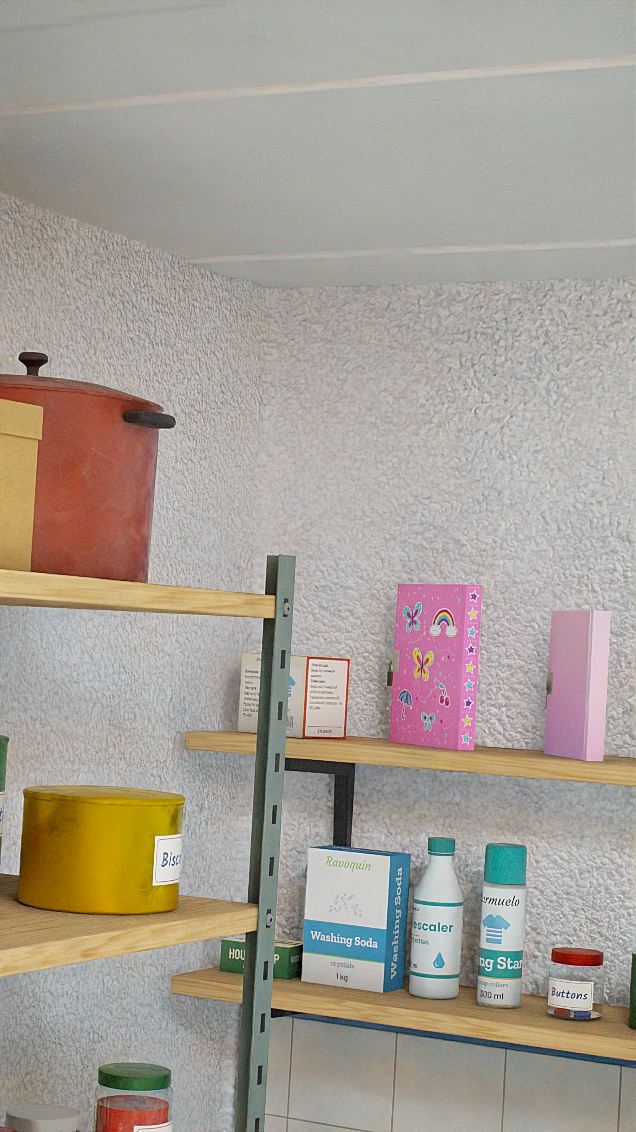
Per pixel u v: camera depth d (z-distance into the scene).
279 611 2.123
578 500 2.734
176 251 2.720
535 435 2.767
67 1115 1.980
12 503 1.812
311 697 2.690
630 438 2.706
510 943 2.594
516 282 2.790
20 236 2.447
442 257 2.623
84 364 2.569
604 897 2.686
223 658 2.878
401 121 1.990
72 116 2.011
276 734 2.125
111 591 1.865
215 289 2.831
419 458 2.842
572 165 2.130
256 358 2.933
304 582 2.910
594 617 2.514
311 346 2.926
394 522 2.852
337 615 2.884
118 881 1.995
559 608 2.737
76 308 2.551
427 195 2.306
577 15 1.633
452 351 2.829
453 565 2.810
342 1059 2.828
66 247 2.527
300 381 2.932
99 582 1.848
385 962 2.660
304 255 2.682
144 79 1.892
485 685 2.779
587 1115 2.667
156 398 2.711
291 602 2.144
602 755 2.514
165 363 2.727
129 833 1.999
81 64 1.854
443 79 1.812
